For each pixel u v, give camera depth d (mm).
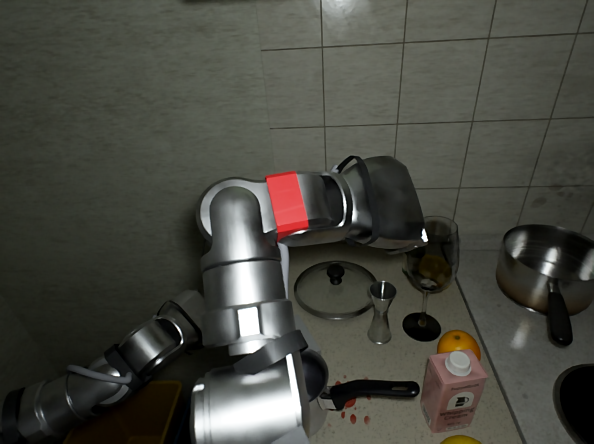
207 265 249
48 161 848
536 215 836
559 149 748
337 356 633
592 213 824
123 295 1082
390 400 560
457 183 805
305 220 257
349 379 594
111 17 672
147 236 953
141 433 1422
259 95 734
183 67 713
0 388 1109
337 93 715
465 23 635
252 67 705
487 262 822
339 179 286
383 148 771
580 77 671
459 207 838
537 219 842
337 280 748
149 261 1001
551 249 776
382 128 748
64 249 996
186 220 916
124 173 853
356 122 744
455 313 700
